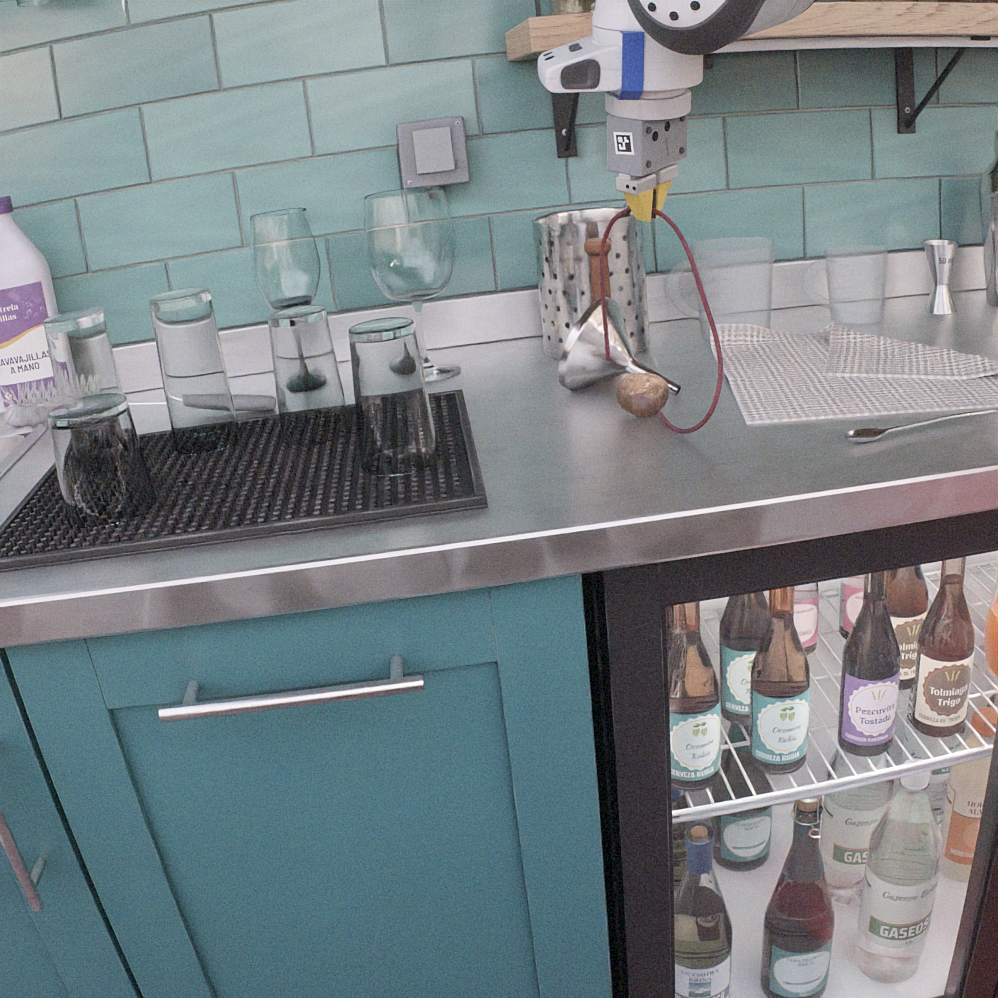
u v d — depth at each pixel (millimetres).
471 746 829
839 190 1258
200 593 724
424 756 828
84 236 1181
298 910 876
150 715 789
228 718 797
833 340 1104
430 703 810
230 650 767
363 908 882
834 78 1205
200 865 848
